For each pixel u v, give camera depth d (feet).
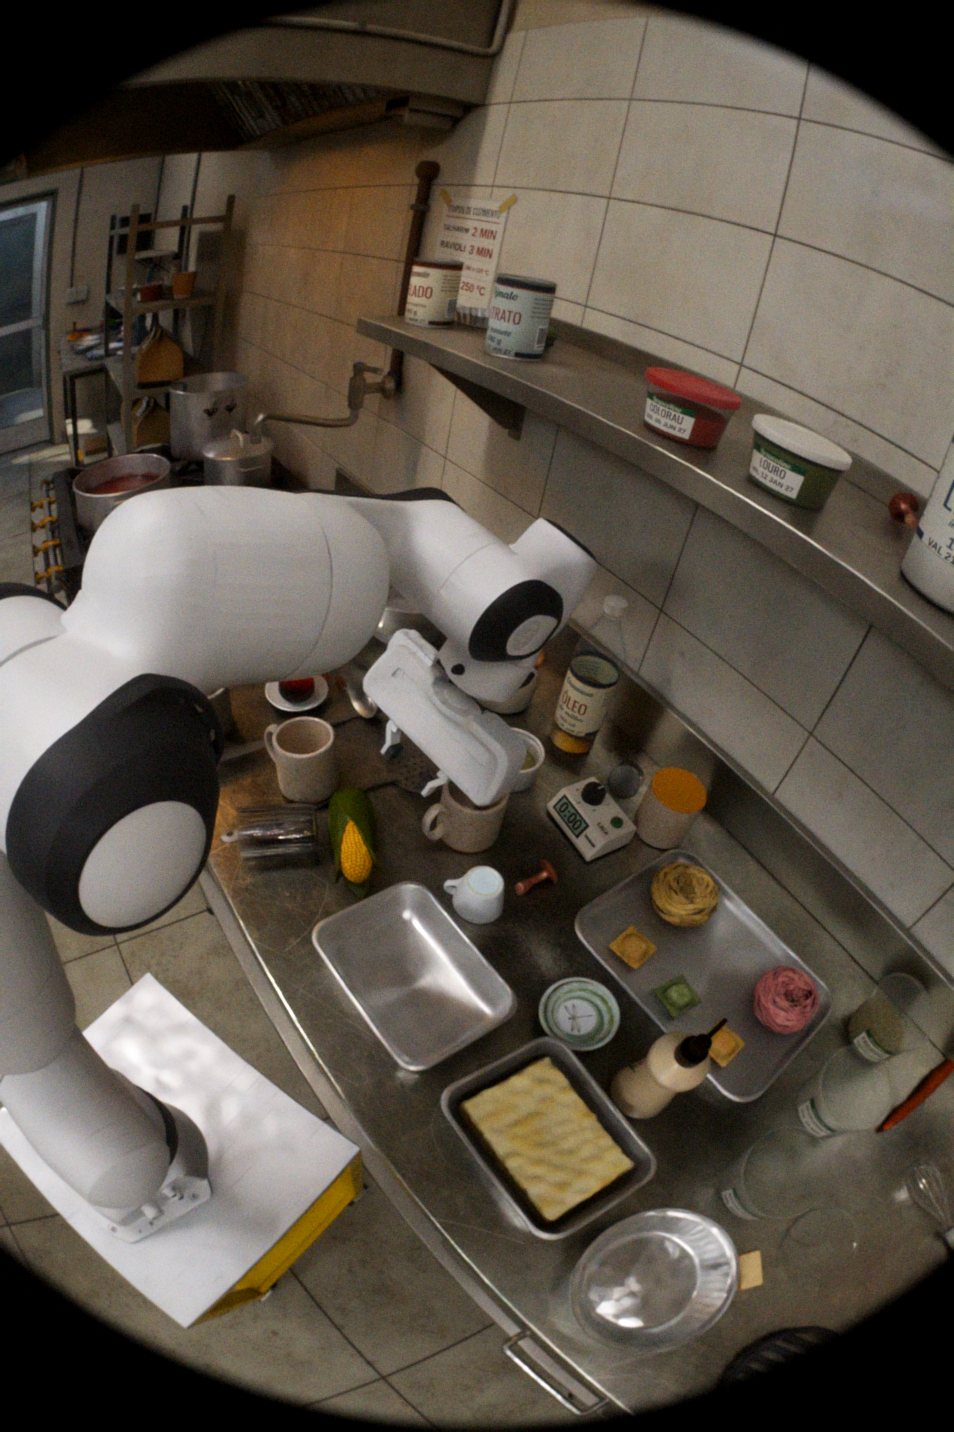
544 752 3.194
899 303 1.682
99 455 10.723
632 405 2.200
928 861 2.307
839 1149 1.914
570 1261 1.583
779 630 2.703
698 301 2.407
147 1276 1.476
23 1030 0.874
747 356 2.340
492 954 2.517
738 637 2.902
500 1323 2.601
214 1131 2.089
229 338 7.341
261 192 5.464
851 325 1.895
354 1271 3.262
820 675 2.589
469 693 2.224
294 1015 2.174
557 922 2.673
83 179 8.454
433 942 2.506
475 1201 1.742
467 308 3.189
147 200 9.925
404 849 2.833
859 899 2.586
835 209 1.675
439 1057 2.005
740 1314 1.369
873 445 2.042
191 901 5.410
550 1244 1.633
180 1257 1.599
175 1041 2.350
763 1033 2.347
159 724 0.797
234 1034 4.582
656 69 1.840
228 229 5.905
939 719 2.148
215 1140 2.060
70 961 4.634
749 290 2.184
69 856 0.676
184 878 0.843
